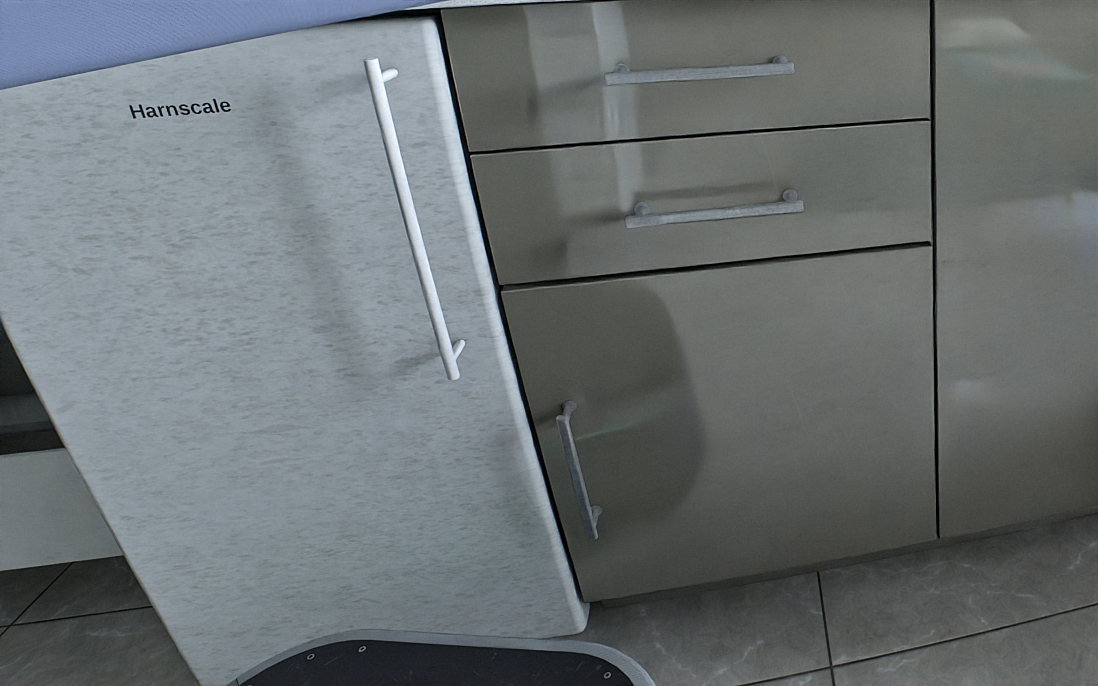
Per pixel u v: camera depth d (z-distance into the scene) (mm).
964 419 1005
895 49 815
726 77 738
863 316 911
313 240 705
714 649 985
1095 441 1084
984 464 1041
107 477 718
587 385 843
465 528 854
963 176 885
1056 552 1159
